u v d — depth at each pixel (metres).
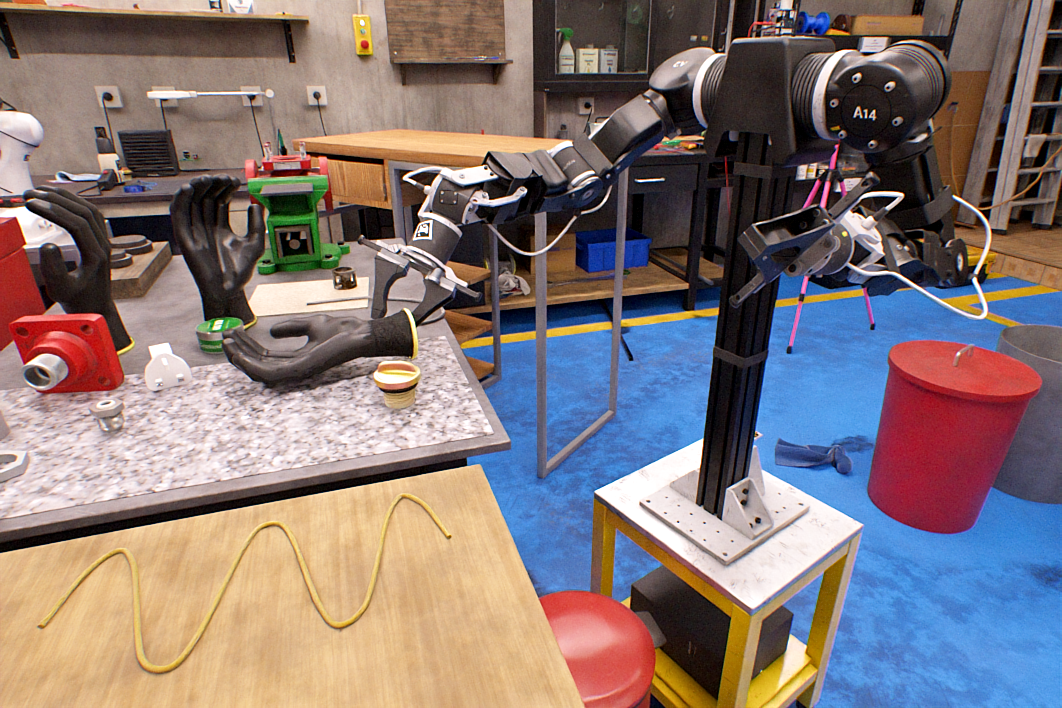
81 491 0.577
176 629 0.435
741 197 0.920
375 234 2.757
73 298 0.780
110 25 2.778
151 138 2.816
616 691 0.922
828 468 2.087
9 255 1.125
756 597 0.956
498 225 3.685
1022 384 1.618
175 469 0.608
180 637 0.429
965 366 1.692
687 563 1.031
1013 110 4.228
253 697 0.388
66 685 0.397
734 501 1.068
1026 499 1.928
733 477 1.083
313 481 0.603
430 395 0.747
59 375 0.699
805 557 1.034
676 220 4.048
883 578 1.634
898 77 0.688
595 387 2.628
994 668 1.390
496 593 0.465
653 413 2.428
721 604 0.992
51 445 0.648
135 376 0.794
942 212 0.766
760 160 0.870
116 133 2.932
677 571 1.060
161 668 0.403
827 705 1.307
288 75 3.058
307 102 3.128
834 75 0.748
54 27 2.725
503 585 0.472
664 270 3.605
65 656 0.416
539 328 1.831
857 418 2.387
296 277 1.176
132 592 0.466
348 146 2.021
